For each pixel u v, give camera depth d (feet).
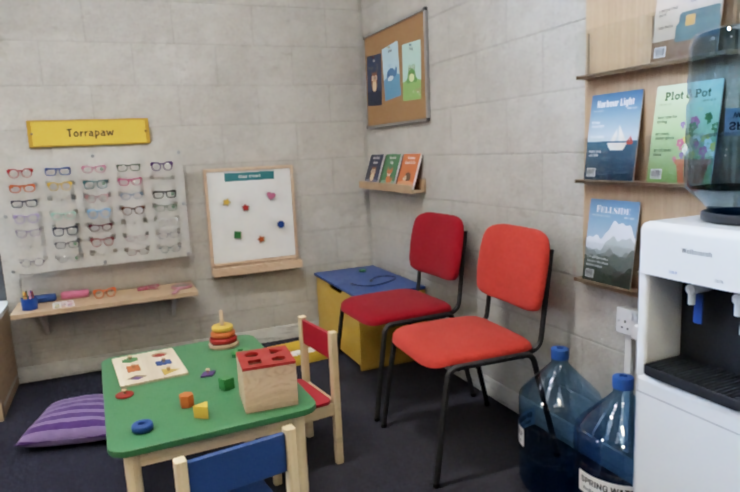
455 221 8.993
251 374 5.395
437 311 8.852
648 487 4.693
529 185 7.816
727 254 3.873
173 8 10.795
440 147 9.820
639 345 4.644
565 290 7.388
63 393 10.072
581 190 6.953
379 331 10.473
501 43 8.043
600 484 5.512
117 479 7.276
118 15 10.462
